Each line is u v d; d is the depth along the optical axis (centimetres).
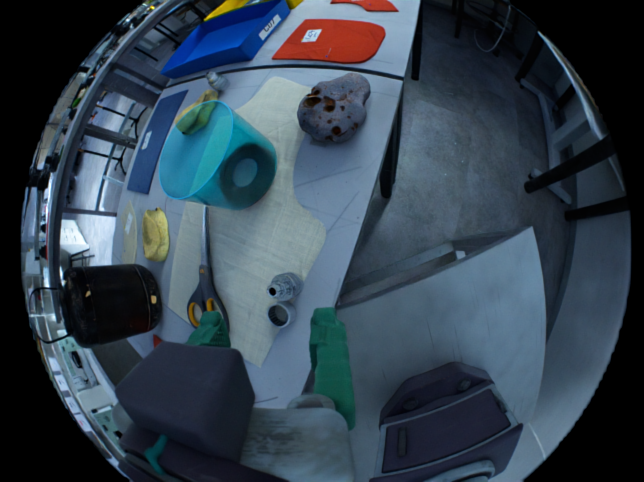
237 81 33.7
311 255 30.0
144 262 38.7
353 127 26.6
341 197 29.3
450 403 27.0
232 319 32.8
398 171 98.5
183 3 58.9
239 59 32.5
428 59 92.0
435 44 89.7
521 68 61.3
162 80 39.7
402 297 35.9
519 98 77.8
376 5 26.7
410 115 96.5
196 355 5.4
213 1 108.8
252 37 28.4
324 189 29.8
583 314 45.1
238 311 32.6
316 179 30.0
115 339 24.3
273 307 29.9
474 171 89.8
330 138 27.6
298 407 7.3
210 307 32.4
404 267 84.8
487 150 87.5
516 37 57.0
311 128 27.2
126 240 40.4
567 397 28.0
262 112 32.0
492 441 12.9
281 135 31.1
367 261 101.7
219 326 15.1
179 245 35.5
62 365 49.6
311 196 30.2
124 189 42.1
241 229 32.4
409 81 95.7
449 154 92.7
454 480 10.6
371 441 36.4
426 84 93.5
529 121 77.7
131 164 41.7
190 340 12.9
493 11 38.0
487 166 87.9
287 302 30.3
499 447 11.6
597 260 41.5
